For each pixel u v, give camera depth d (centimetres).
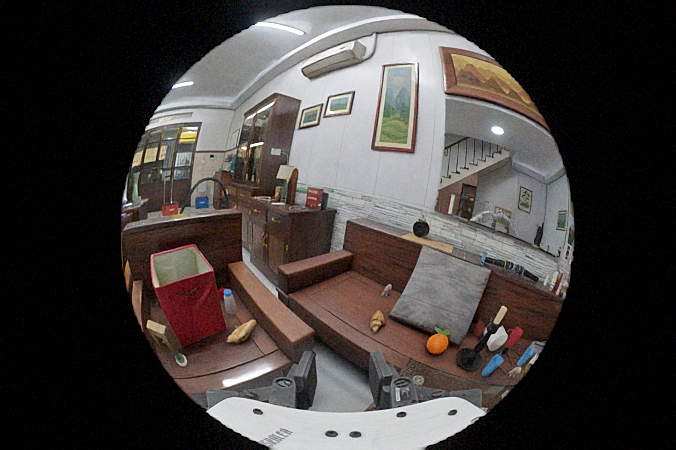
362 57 119.0
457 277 73.9
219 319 53.2
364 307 93.9
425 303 75.5
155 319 35.2
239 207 210.9
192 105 240.0
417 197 120.8
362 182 146.8
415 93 103.2
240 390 36.0
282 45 142.0
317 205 147.7
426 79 95.3
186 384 19.4
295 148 195.6
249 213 186.8
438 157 106.6
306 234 148.1
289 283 93.5
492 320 49.0
